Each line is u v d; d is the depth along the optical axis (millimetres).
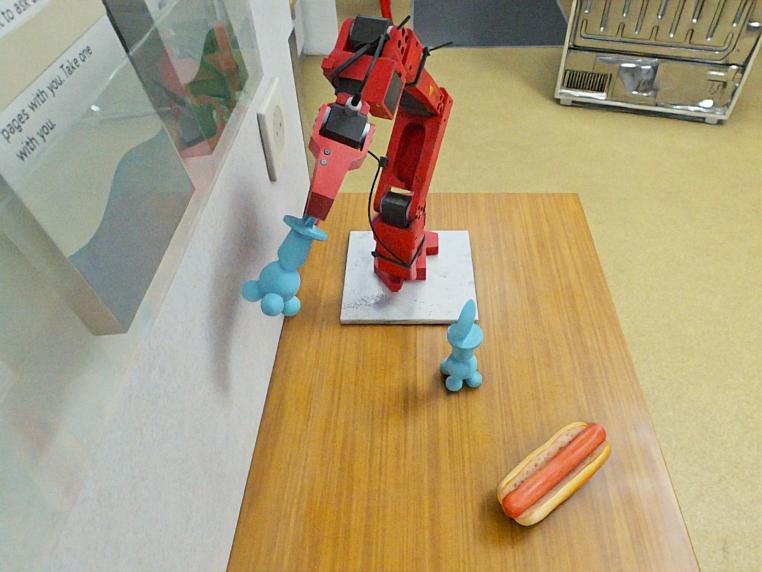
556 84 2816
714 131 2463
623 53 2431
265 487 543
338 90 446
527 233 795
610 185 2208
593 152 2376
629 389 608
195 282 418
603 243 1971
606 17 2349
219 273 469
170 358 377
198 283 424
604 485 534
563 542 499
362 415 596
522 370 630
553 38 3202
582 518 513
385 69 433
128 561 324
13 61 181
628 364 631
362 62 439
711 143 2397
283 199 690
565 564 486
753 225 2014
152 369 351
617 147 2397
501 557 492
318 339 671
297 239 436
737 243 1950
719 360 1606
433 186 2239
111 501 305
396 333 673
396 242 638
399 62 438
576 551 493
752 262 1881
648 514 514
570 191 2189
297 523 518
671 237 1982
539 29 3301
